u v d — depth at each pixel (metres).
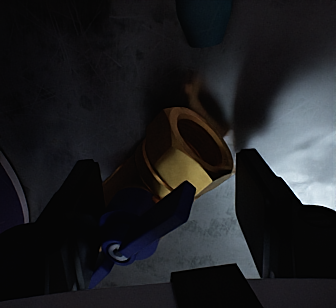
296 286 0.053
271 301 0.050
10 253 0.077
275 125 0.132
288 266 0.086
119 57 0.135
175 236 0.184
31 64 0.149
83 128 0.160
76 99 0.152
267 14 0.112
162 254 0.195
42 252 0.076
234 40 0.119
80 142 0.166
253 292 0.050
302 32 0.113
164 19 0.122
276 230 0.087
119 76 0.140
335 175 0.137
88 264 0.103
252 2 0.112
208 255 0.184
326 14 0.108
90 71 0.142
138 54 0.132
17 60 0.150
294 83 0.122
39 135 0.171
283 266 0.087
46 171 0.184
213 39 0.107
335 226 0.081
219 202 0.162
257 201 0.096
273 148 0.138
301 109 0.126
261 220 0.094
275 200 0.087
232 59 0.123
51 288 0.086
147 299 0.052
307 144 0.133
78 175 0.108
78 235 0.094
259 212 0.095
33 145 0.176
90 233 0.107
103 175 0.174
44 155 0.178
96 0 0.126
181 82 0.133
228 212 0.163
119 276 0.218
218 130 0.140
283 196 0.087
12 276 0.070
